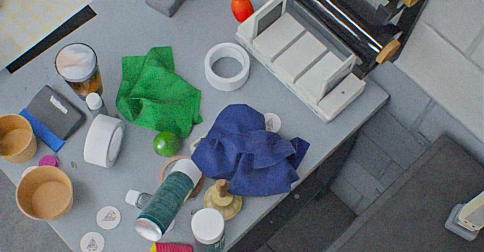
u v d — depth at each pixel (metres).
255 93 1.561
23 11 1.628
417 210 1.386
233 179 1.454
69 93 1.555
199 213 1.269
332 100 1.503
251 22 1.570
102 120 1.427
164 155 1.460
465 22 1.176
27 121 1.448
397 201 1.392
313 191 2.181
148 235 1.356
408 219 1.379
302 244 2.340
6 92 1.554
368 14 1.261
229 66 1.585
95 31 1.613
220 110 1.545
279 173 1.415
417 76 1.423
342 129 1.532
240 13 1.574
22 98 1.549
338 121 1.539
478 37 1.177
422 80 1.419
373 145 1.850
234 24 1.624
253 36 1.547
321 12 1.288
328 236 2.352
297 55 1.542
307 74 1.525
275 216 2.151
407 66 1.427
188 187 1.406
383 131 1.739
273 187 1.402
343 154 1.905
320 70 1.529
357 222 1.379
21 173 1.485
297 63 1.534
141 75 1.542
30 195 1.451
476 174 1.415
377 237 1.365
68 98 1.550
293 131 1.529
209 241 1.267
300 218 2.373
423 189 1.402
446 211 1.386
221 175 1.452
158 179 1.475
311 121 1.538
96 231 1.442
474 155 1.467
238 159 1.444
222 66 1.584
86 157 1.426
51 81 1.565
